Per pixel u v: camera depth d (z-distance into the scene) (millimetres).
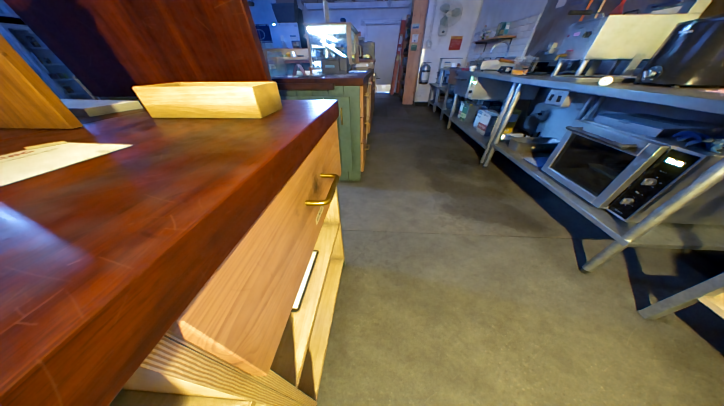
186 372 163
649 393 680
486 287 1004
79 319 85
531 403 663
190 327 140
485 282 1026
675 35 863
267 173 222
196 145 264
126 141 280
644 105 1436
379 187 1812
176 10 456
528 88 2299
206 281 147
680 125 906
